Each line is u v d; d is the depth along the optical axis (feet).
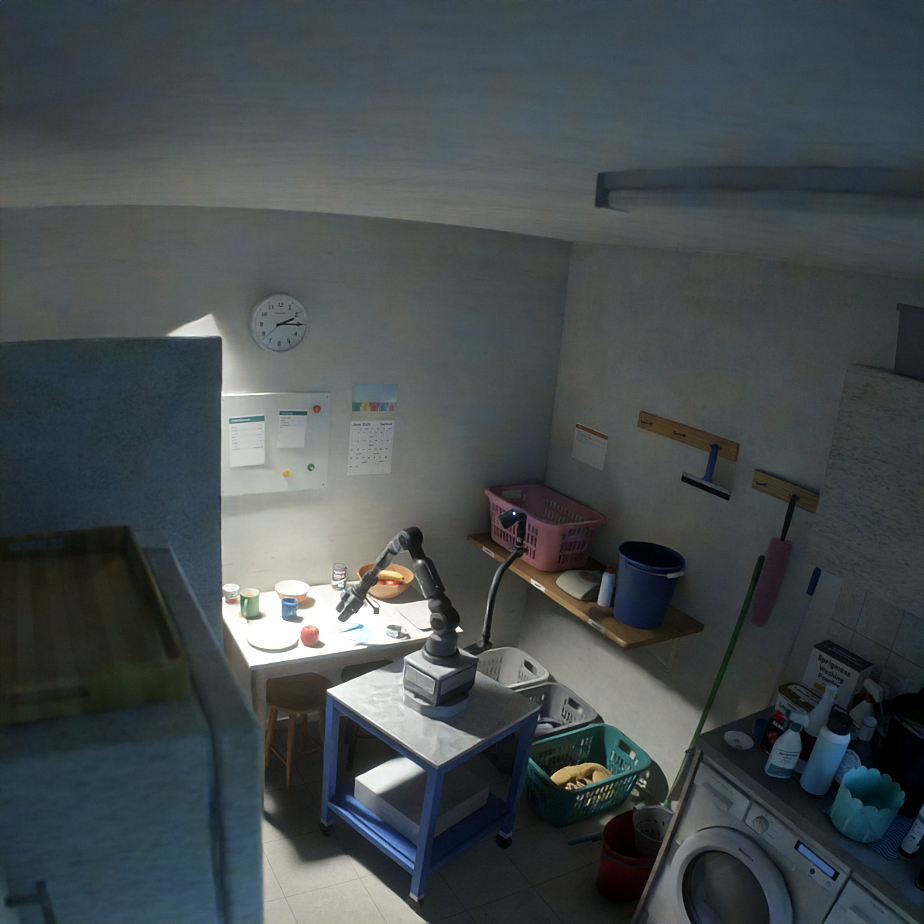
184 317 8.802
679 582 9.328
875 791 5.434
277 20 1.690
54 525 4.748
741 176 2.909
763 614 7.786
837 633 7.048
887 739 5.594
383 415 10.356
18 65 1.995
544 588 9.868
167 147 3.889
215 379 4.742
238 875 2.619
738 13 1.248
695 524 8.980
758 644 8.136
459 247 9.876
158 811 2.370
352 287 9.504
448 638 8.003
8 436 4.442
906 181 2.172
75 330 8.332
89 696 2.341
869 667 6.477
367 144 3.670
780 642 7.822
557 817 9.467
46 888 2.013
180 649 2.512
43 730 2.254
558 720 11.652
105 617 2.963
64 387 4.450
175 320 8.772
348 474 10.472
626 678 10.438
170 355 4.593
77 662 2.618
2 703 2.218
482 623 12.503
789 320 7.249
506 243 10.129
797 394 7.302
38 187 5.742
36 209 7.631
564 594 9.659
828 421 6.965
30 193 6.212
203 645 2.886
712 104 2.012
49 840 2.243
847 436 5.829
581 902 8.258
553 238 10.393
